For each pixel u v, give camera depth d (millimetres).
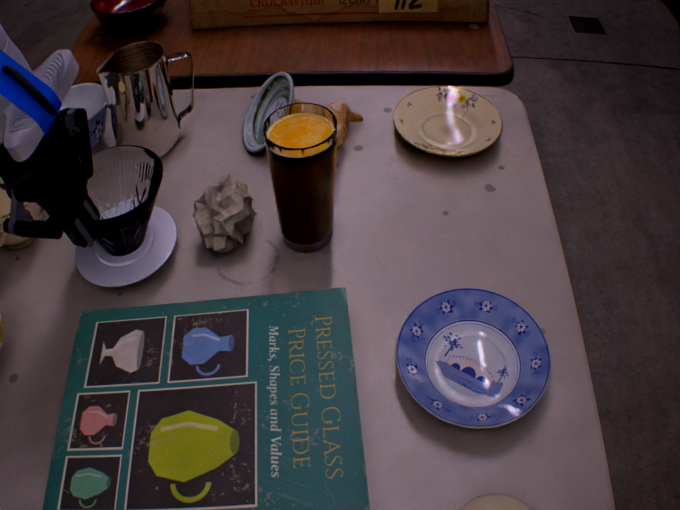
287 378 601
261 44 1094
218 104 976
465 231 756
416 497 543
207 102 983
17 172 586
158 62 838
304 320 646
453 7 1093
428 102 916
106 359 629
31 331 698
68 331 695
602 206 1957
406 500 542
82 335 651
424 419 594
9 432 608
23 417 620
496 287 695
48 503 524
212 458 550
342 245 755
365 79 1017
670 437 1395
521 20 2819
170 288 729
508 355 626
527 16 2845
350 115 900
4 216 734
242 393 593
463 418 570
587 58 2576
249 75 1032
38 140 525
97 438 568
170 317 660
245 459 547
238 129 927
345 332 633
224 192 740
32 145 520
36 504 554
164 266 753
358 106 945
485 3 1083
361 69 1015
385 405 608
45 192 615
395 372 632
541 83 2452
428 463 563
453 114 907
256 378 603
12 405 631
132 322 659
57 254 780
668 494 1299
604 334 1626
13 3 3461
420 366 618
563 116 2296
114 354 632
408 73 1004
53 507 521
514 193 796
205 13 1135
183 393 597
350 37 1089
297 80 1029
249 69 1040
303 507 514
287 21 1133
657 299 1685
